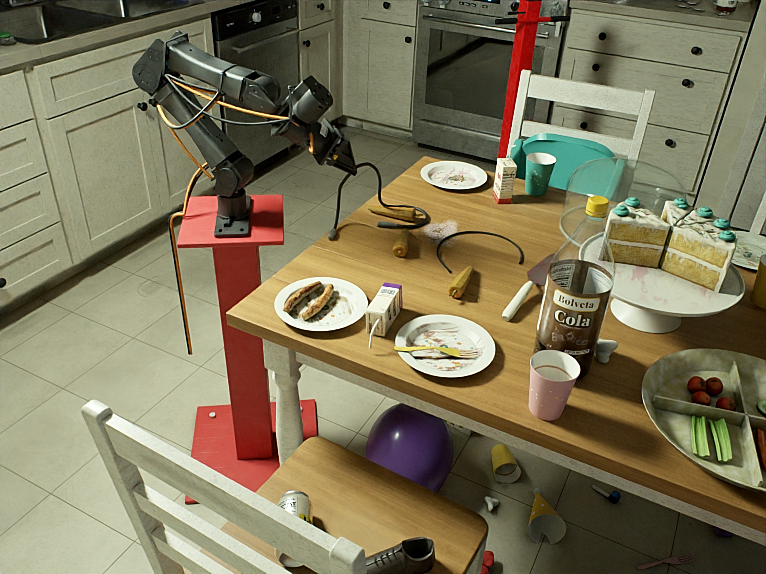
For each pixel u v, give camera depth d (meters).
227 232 1.508
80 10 2.590
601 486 1.945
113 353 2.346
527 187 1.789
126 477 0.922
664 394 1.157
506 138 2.961
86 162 2.504
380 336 1.266
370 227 1.611
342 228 1.602
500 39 3.393
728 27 2.927
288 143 3.632
